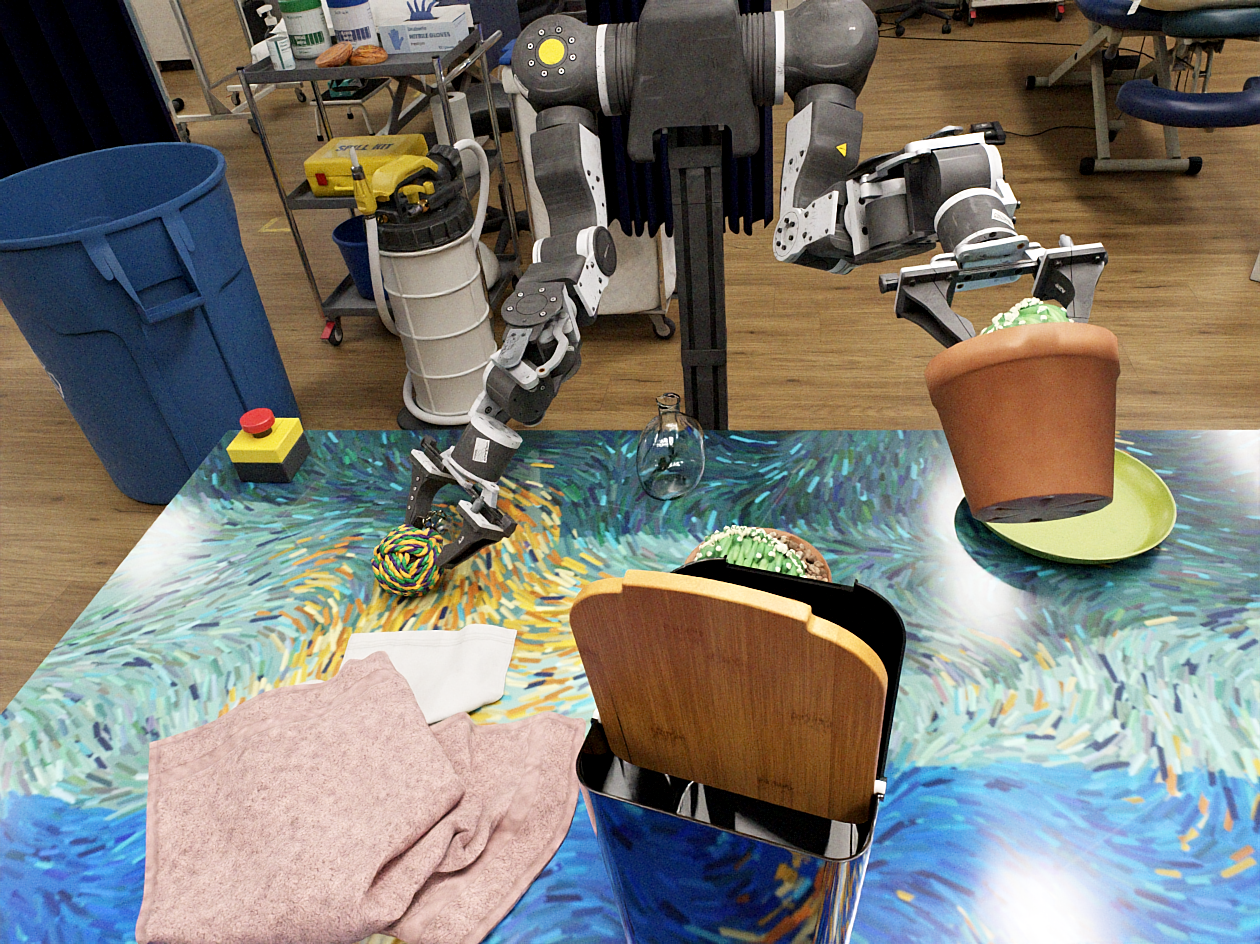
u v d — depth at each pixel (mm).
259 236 3870
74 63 2428
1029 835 688
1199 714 757
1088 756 736
